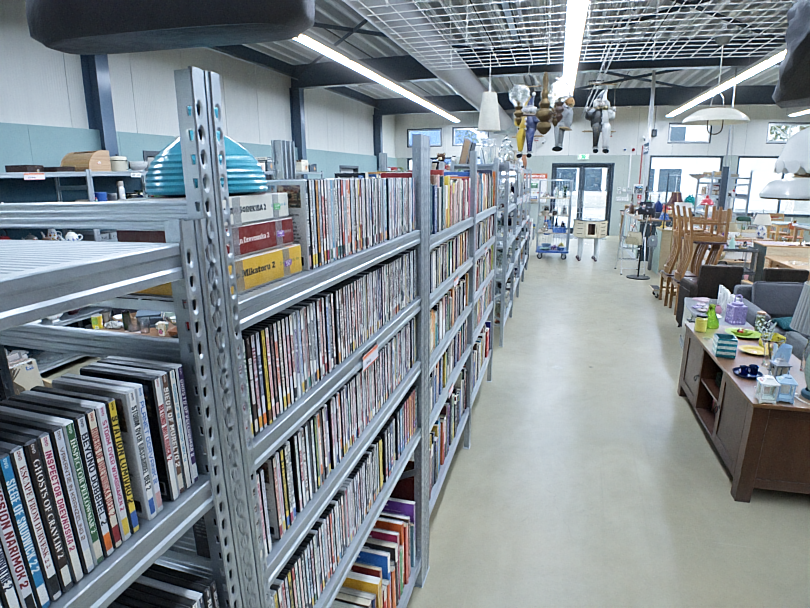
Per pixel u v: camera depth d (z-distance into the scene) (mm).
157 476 670
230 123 8384
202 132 686
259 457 894
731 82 8874
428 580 2311
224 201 804
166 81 6912
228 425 784
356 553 1413
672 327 6144
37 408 564
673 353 5241
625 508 2791
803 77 821
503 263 5308
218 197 731
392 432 1730
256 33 622
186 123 684
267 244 942
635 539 2542
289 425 997
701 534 2556
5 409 560
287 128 10180
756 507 2748
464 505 2854
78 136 5583
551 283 8745
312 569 1168
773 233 12453
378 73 8544
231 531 815
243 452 833
